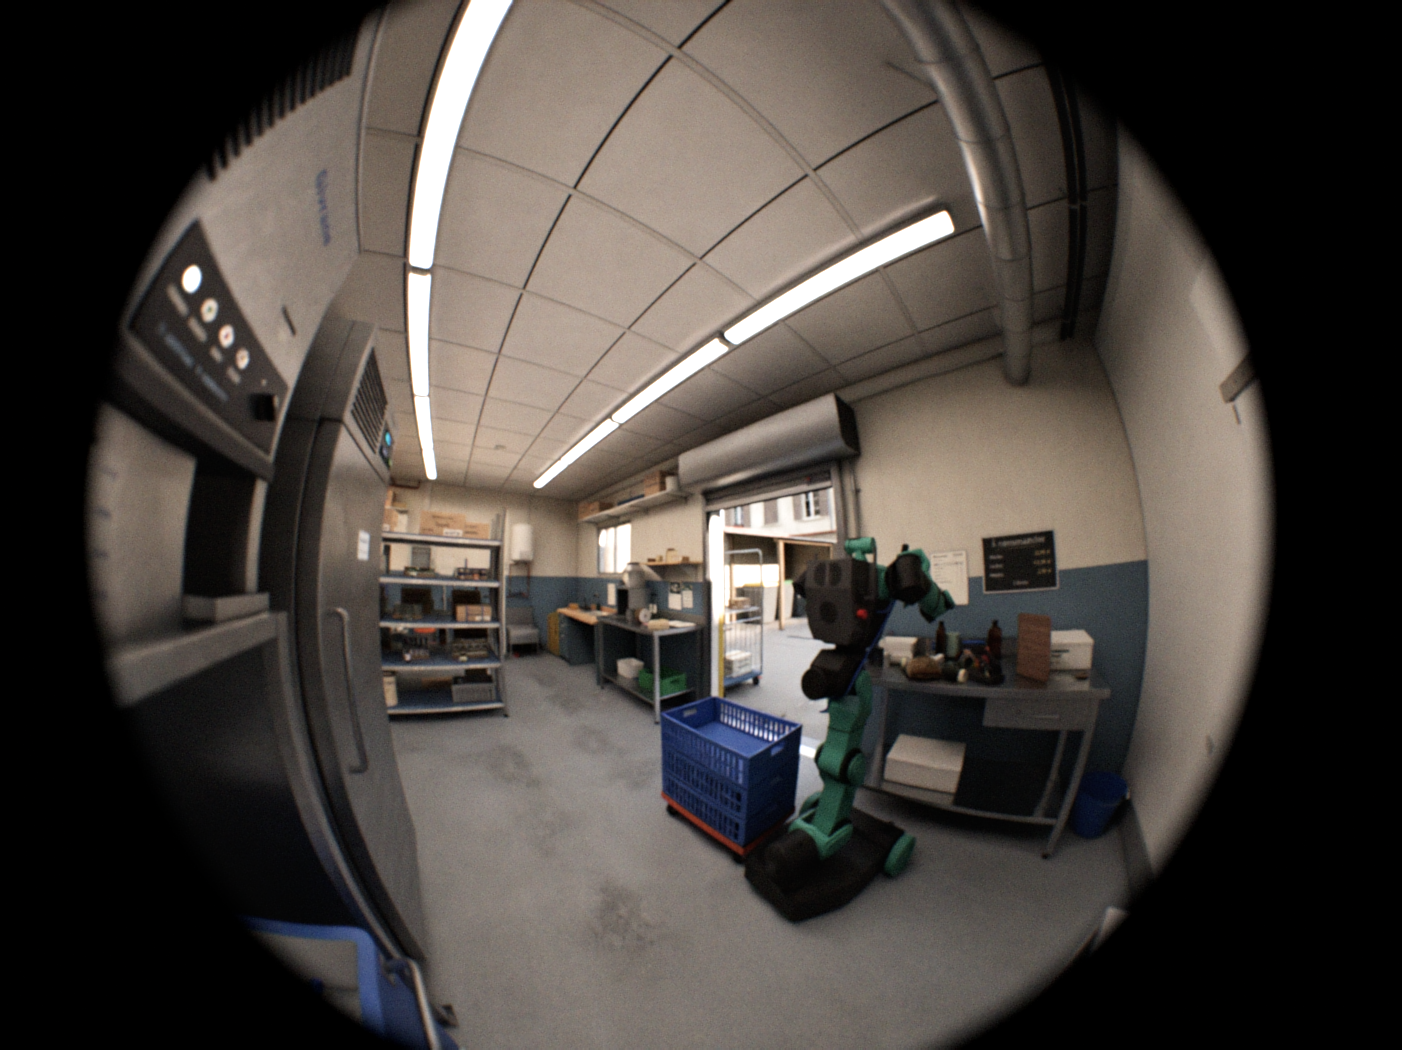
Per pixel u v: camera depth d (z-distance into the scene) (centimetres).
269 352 22.6
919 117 38.8
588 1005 31.0
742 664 357.9
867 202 77.5
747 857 105.8
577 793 155.7
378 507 92.5
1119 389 67.3
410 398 201.3
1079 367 88.5
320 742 36.6
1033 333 105.4
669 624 311.5
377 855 37.0
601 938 60.1
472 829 106.1
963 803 85.8
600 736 234.7
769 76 39.3
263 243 11.8
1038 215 49.8
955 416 152.2
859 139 53.9
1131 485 69.9
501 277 114.8
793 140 59.9
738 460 249.4
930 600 92.8
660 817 138.9
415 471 375.1
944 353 154.7
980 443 140.6
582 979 41.0
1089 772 56.1
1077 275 56.0
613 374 206.4
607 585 476.3
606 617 354.6
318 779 33.2
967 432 146.6
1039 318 100.4
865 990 27.8
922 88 28.8
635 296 138.0
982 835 75.4
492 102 40.0
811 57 30.7
